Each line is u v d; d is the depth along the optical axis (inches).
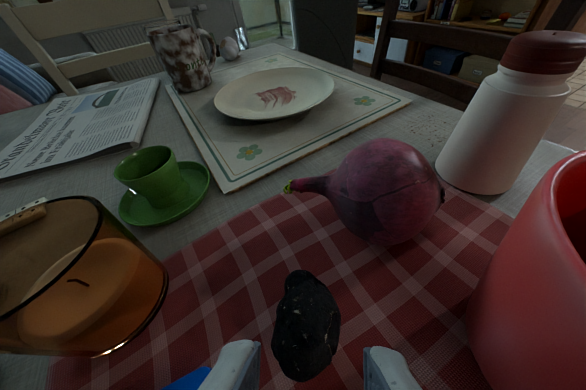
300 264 6.33
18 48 67.58
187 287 6.19
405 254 6.21
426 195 4.83
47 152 12.02
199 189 8.92
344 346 4.89
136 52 29.67
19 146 12.90
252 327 5.33
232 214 7.93
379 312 5.28
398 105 11.91
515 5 60.71
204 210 8.20
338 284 5.83
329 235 6.89
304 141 10.43
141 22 74.54
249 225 7.46
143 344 5.32
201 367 4.62
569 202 3.67
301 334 3.98
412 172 4.83
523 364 3.00
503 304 3.25
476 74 67.26
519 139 5.94
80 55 61.82
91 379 4.93
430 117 11.04
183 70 15.31
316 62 18.87
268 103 13.23
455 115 10.93
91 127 13.65
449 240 6.37
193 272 6.48
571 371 2.29
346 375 4.55
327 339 4.08
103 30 71.31
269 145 10.49
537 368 2.76
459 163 7.17
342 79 15.25
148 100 15.60
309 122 11.62
